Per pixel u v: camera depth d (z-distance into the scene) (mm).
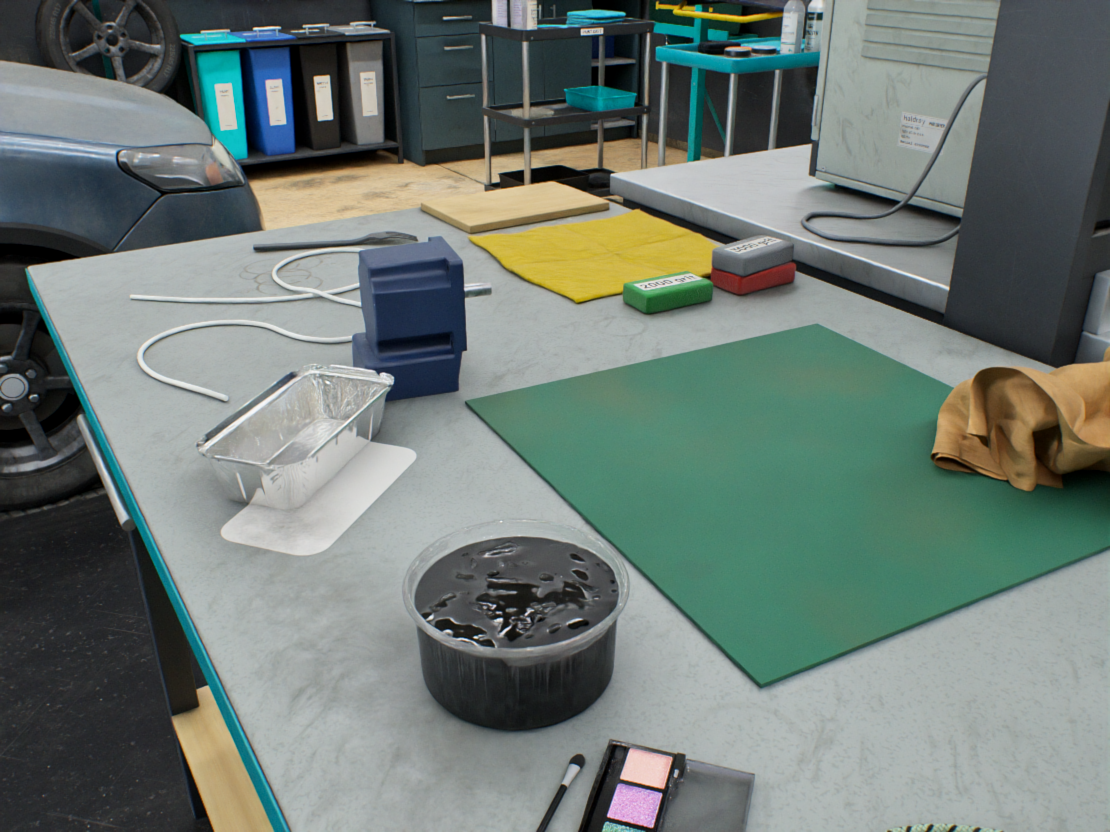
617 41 6241
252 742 496
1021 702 517
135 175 2235
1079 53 829
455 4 5372
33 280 1140
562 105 4642
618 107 4463
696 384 863
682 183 1448
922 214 1290
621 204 4882
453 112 5600
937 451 725
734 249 1076
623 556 637
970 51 1161
